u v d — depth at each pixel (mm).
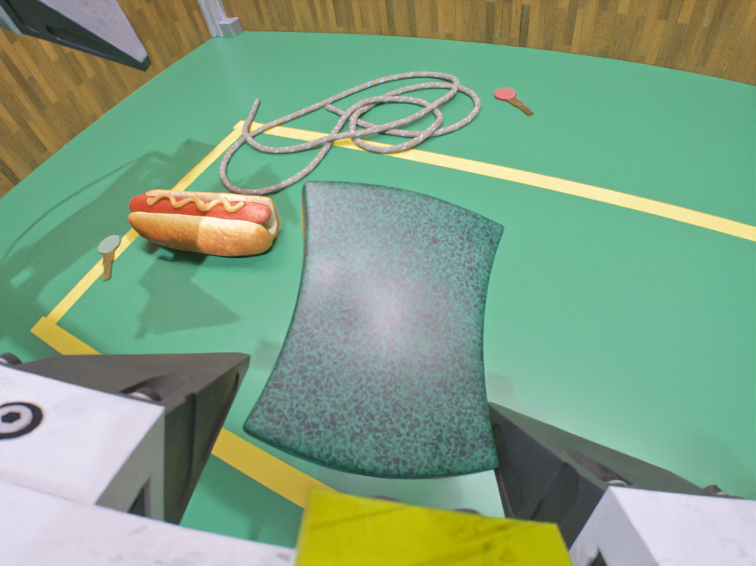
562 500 82
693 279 288
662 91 437
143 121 568
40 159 548
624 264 305
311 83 552
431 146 426
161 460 65
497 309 299
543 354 273
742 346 252
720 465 214
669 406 239
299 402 107
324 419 106
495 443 120
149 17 619
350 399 109
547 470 89
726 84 433
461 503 227
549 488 88
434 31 578
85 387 66
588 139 400
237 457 260
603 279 300
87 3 119
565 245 324
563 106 440
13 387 57
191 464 85
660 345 263
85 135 578
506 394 261
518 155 398
